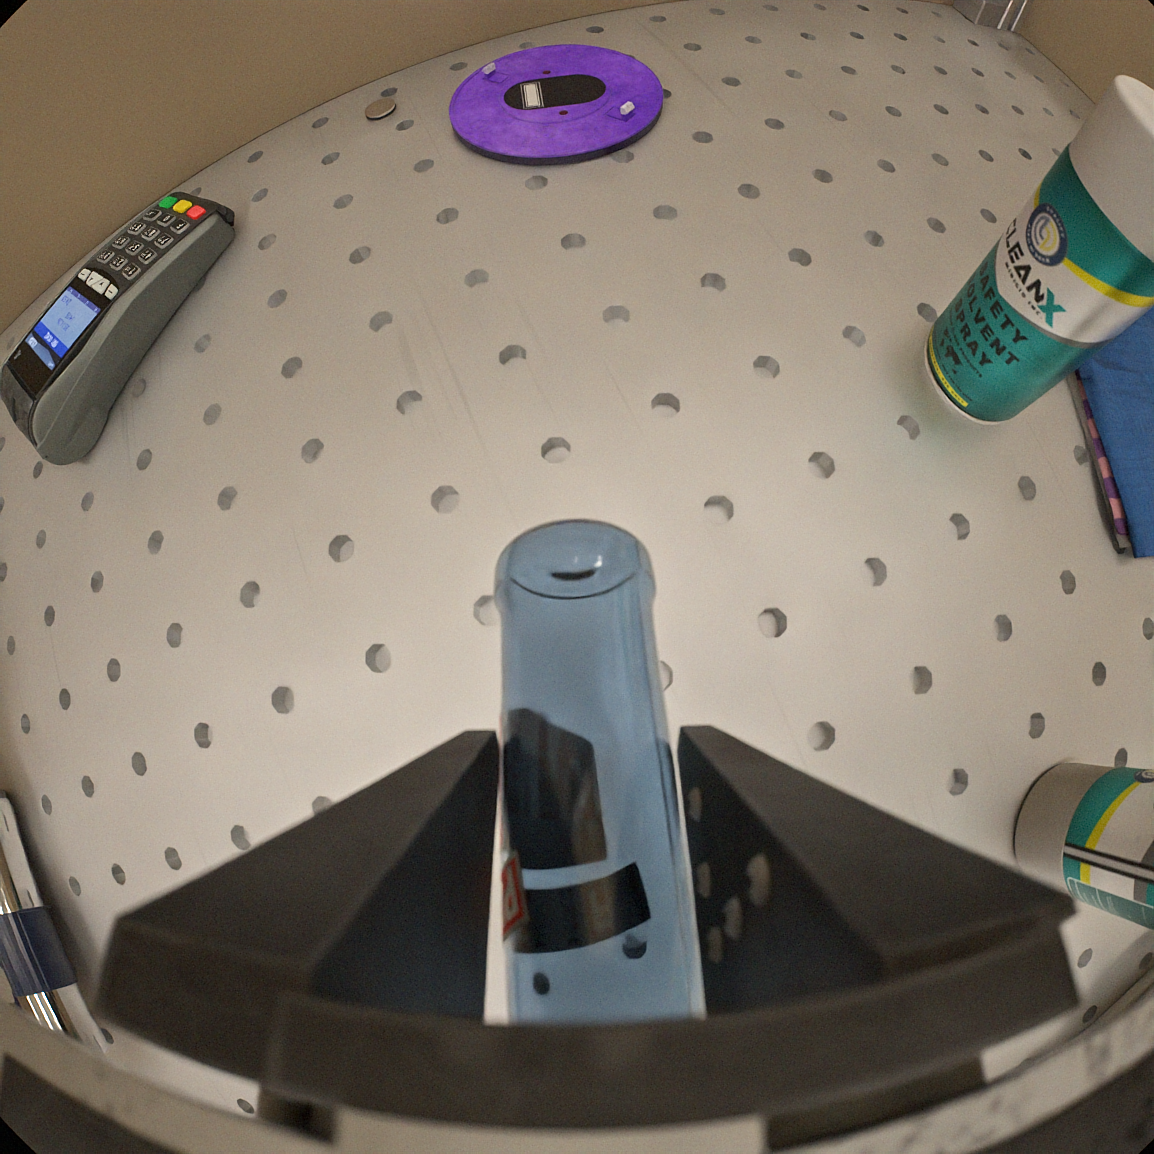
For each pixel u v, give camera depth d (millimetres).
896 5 332
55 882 236
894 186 285
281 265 293
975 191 285
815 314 271
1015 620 241
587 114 290
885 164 293
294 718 249
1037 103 306
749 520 255
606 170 292
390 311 281
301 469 269
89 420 266
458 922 78
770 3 328
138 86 219
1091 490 249
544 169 294
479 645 251
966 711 235
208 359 285
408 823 66
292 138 316
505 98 296
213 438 275
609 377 269
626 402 266
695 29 320
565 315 275
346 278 287
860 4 330
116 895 235
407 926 55
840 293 272
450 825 79
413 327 279
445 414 269
